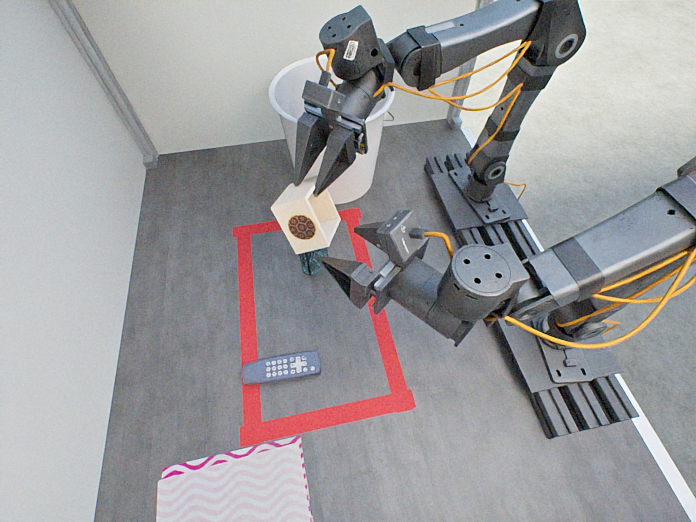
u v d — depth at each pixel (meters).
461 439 0.643
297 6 0.806
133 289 0.804
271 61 0.894
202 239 0.881
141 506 0.585
